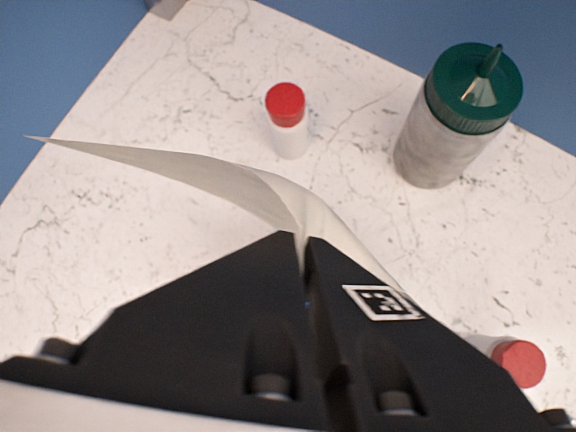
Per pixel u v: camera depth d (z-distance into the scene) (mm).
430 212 428
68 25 425
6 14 356
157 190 457
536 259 408
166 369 50
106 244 446
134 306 61
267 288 76
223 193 267
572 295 396
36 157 480
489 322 396
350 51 484
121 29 496
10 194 470
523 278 404
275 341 64
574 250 407
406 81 468
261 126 467
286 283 80
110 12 466
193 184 278
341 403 59
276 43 494
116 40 499
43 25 398
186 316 62
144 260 438
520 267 407
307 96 472
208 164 150
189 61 497
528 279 404
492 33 355
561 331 388
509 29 340
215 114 475
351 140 455
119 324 56
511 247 413
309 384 54
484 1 330
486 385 62
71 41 440
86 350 55
